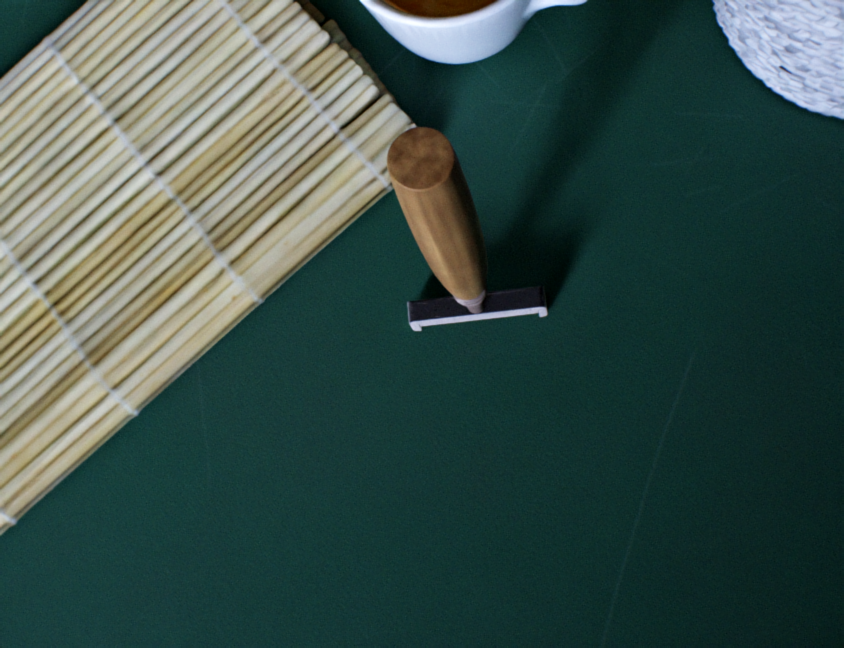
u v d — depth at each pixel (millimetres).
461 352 452
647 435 437
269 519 446
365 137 463
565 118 468
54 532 454
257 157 470
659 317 447
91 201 475
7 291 470
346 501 444
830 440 429
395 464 446
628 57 471
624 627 423
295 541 443
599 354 446
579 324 450
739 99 462
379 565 438
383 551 439
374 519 442
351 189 461
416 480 443
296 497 447
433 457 445
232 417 456
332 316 461
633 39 473
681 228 453
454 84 477
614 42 473
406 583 435
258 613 438
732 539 425
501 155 468
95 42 488
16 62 502
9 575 452
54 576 450
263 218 460
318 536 443
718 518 428
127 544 450
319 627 435
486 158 468
